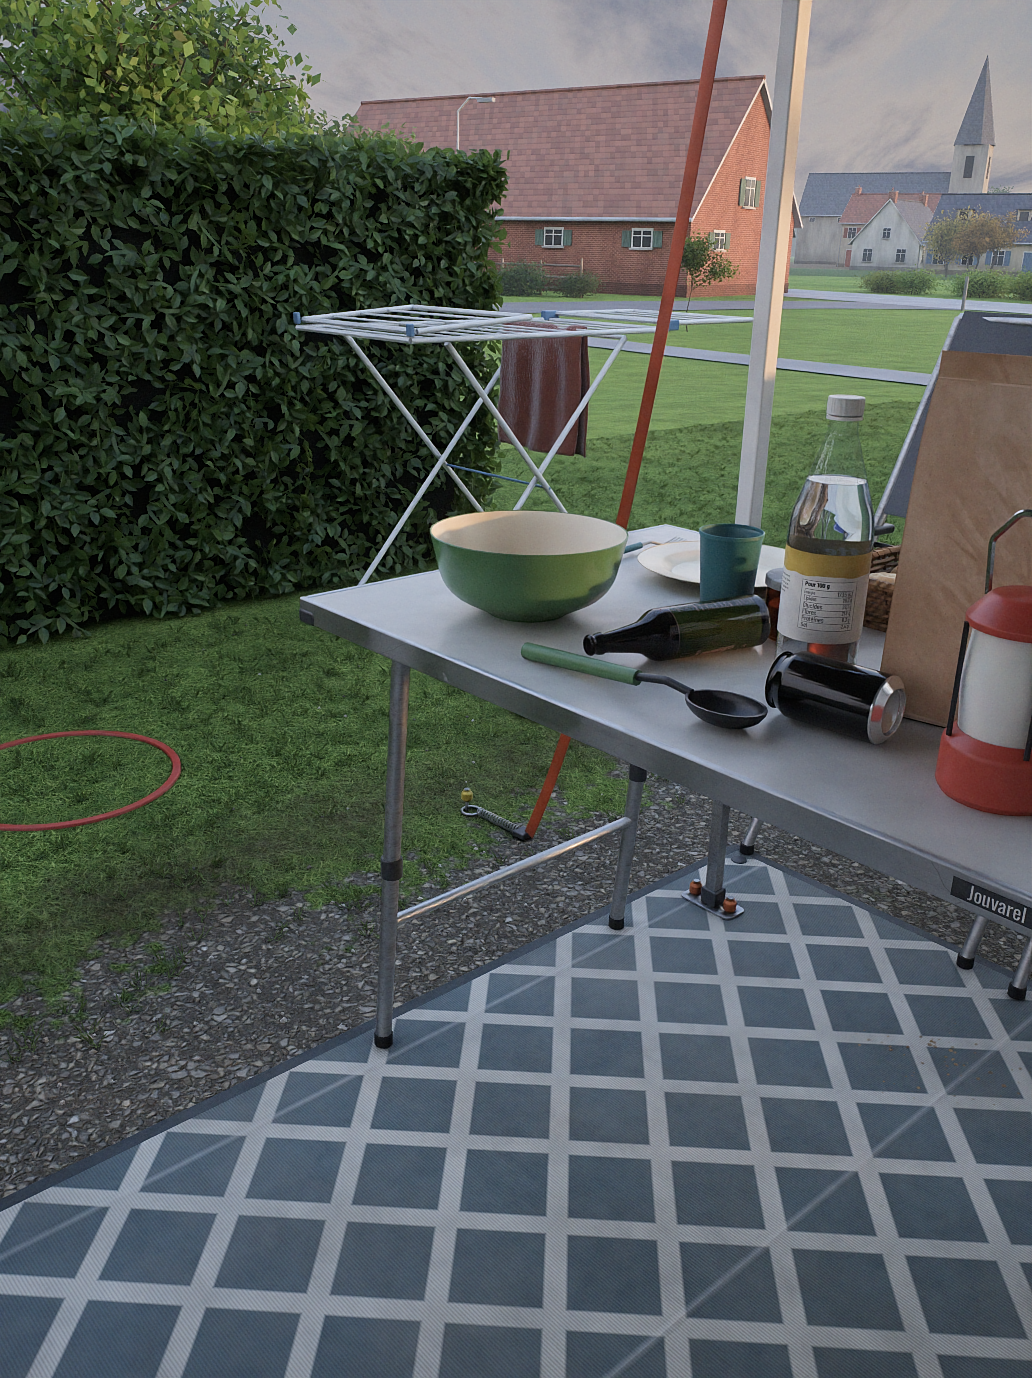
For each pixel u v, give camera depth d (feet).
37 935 6.674
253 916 6.910
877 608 4.570
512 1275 4.528
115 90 38.712
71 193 10.435
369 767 8.904
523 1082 5.573
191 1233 4.685
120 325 11.254
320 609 4.761
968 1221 4.829
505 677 4.022
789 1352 4.237
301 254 12.360
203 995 6.179
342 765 8.914
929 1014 6.139
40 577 11.148
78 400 10.888
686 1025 6.009
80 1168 4.998
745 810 3.297
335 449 13.074
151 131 10.722
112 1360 4.149
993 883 2.772
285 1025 5.957
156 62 37.021
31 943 6.598
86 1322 4.291
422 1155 5.113
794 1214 4.844
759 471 6.154
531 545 5.024
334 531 13.217
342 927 6.819
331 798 8.395
